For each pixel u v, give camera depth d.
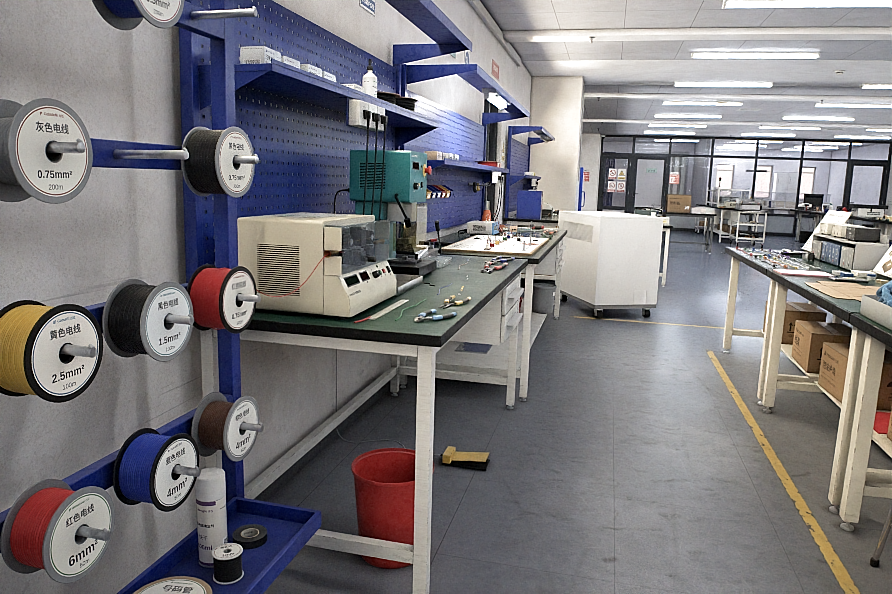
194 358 1.899
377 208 2.575
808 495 2.528
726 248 4.653
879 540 2.026
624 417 3.357
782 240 16.224
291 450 2.420
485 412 3.374
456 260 3.212
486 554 2.075
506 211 7.262
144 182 1.640
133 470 1.191
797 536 2.221
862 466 2.214
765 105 10.999
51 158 0.928
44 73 1.319
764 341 3.567
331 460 2.739
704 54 6.952
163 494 1.206
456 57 4.731
